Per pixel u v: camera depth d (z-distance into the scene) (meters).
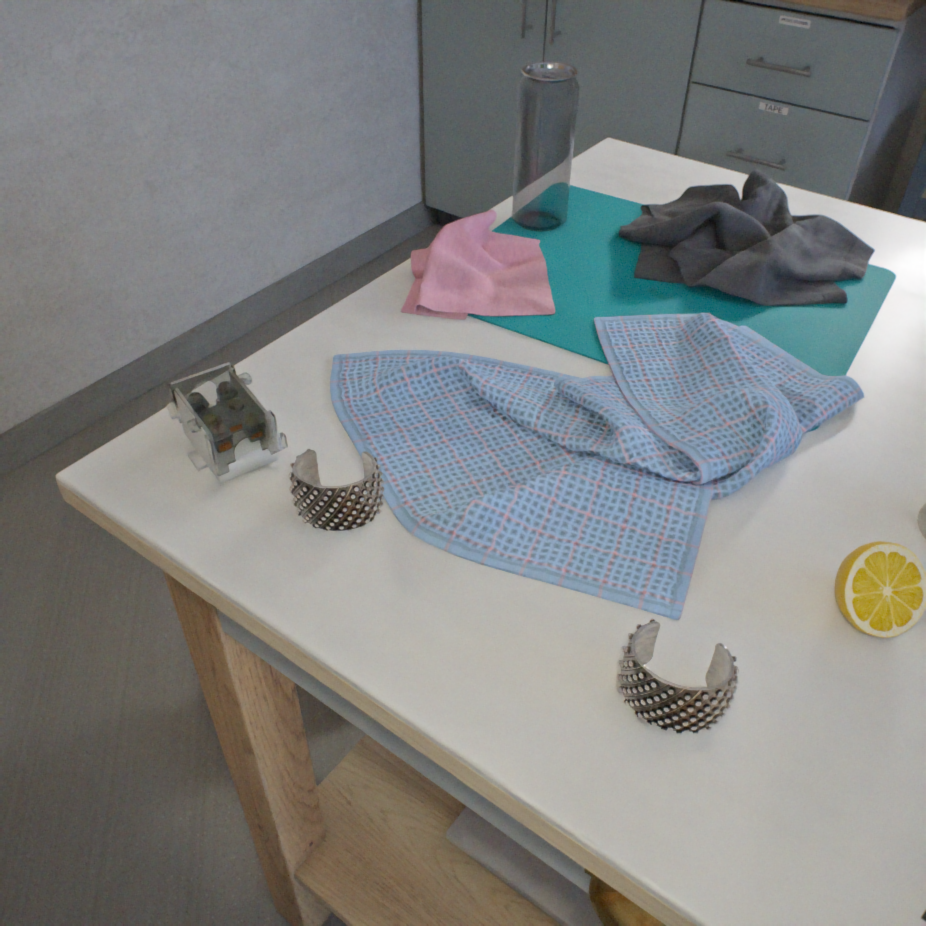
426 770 0.657
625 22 2.155
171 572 0.645
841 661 0.563
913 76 2.113
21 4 1.637
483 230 0.972
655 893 0.456
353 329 0.853
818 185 2.084
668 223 0.953
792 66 1.977
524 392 0.756
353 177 2.582
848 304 0.892
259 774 0.947
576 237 0.997
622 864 0.464
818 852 0.470
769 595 0.604
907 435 0.737
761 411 0.686
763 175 1.009
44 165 1.800
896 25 1.828
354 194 2.616
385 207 2.761
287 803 1.024
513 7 2.316
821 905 0.449
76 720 1.535
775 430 0.671
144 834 1.382
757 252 0.907
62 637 1.669
